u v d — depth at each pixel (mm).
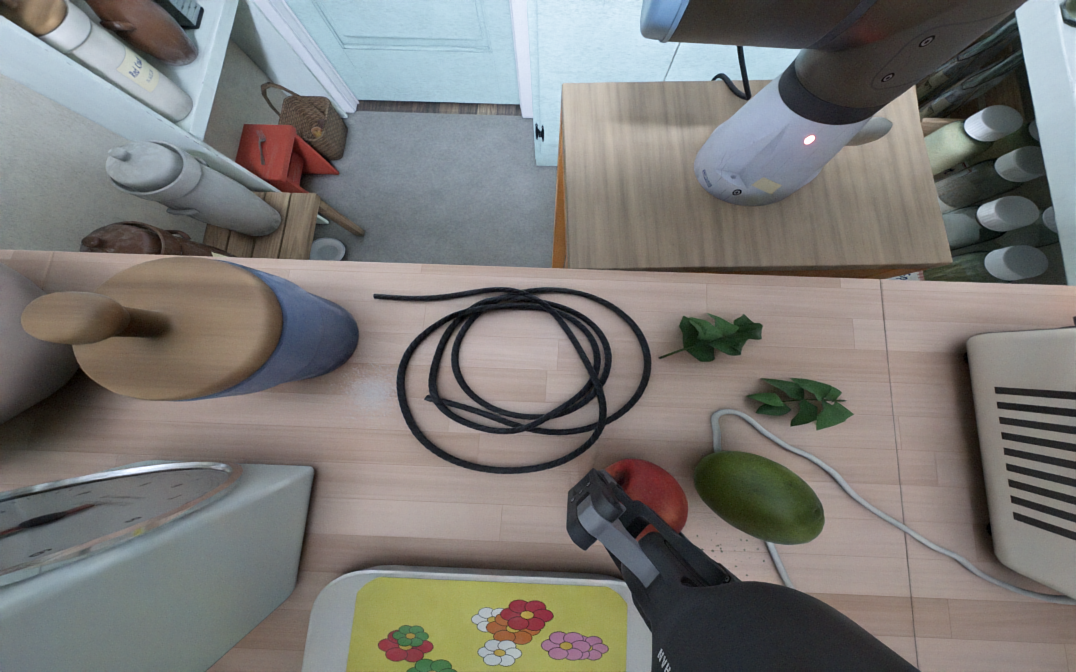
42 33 532
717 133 241
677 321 233
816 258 259
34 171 610
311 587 208
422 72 1120
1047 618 203
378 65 1099
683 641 64
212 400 226
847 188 268
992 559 209
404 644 199
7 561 111
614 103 281
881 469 217
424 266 240
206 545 146
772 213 265
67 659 105
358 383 227
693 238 262
